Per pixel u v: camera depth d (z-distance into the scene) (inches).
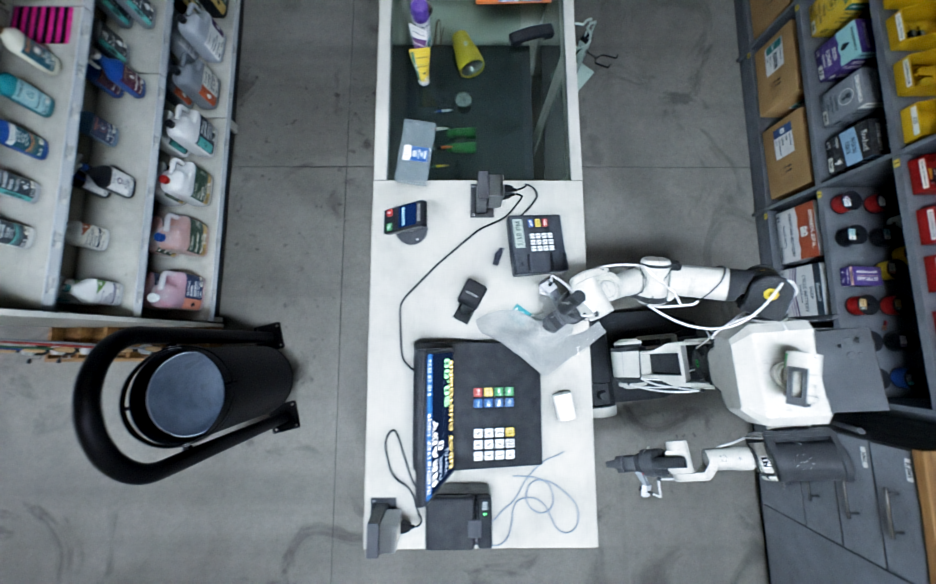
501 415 49.31
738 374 42.01
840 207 74.22
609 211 94.01
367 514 49.42
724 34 100.70
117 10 73.40
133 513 83.89
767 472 48.45
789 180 84.83
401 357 52.11
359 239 92.47
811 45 80.35
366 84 97.83
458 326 52.74
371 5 100.83
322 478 85.20
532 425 49.83
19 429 85.98
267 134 95.79
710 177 95.44
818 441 39.65
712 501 85.37
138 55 76.00
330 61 98.59
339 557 83.09
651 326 83.72
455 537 44.23
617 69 99.09
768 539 79.75
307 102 97.03
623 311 90.80
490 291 53.42
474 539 44.48
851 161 72.38
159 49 76.22
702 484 85.82
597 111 97.47
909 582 55.24
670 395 88.33
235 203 93.35
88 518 83.69
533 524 49.46
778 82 87.44
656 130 96.95
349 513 84.29
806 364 35.96
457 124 81.47
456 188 55.34
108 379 87.57
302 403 87.30
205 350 57.76
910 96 64.37
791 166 84.27
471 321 52.85
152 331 53.78
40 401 86.81
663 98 98.14
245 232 92.42
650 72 99.07
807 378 35.33
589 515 49.67
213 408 71.41
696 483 85.84
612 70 99.03
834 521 65.86
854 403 38.63
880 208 73.72
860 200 73.41
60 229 56.83
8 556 82.55
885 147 68.84
